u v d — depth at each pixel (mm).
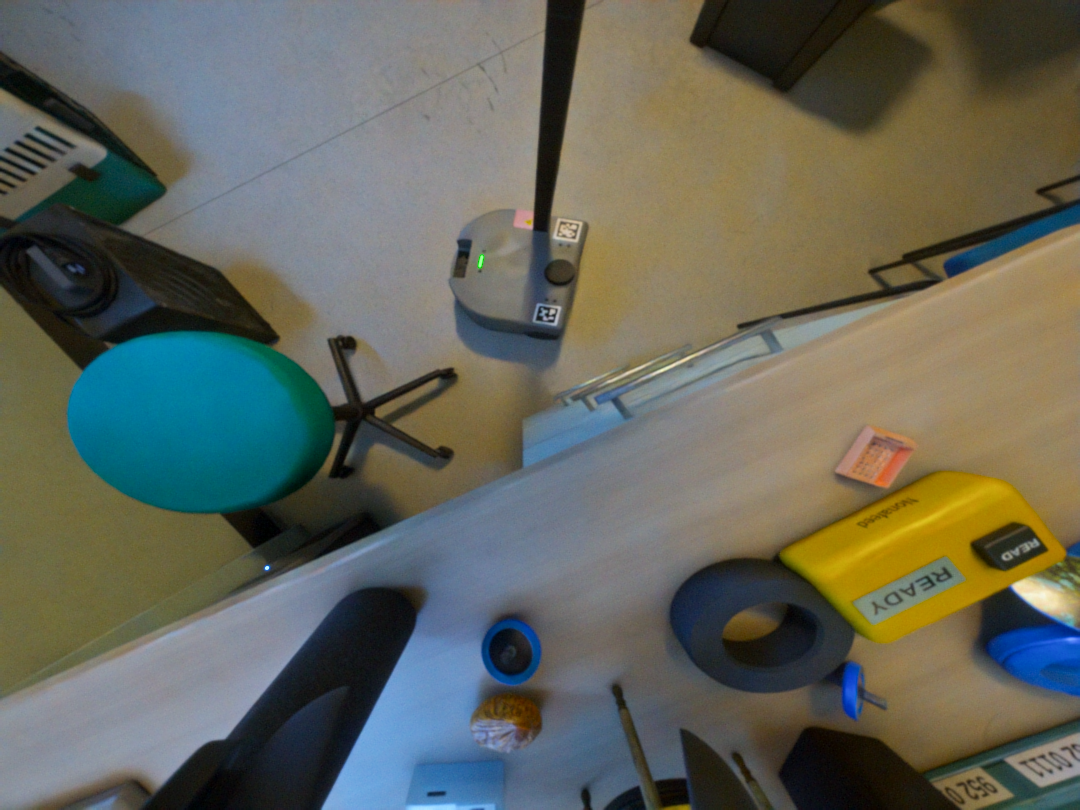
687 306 874
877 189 839
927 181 838
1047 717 195
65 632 513
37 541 550
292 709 108
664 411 178
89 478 662
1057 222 426
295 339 875
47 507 586
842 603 153
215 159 813
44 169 664
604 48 789
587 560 178
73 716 188
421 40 783
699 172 829
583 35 785
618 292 867
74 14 768
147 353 376
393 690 188
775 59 759
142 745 191
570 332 880
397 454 921
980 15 788
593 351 888
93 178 712
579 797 199
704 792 50
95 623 544
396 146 814
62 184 697
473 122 808
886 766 176
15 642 470
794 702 192
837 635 161
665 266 859
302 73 790
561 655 186
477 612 182
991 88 810
